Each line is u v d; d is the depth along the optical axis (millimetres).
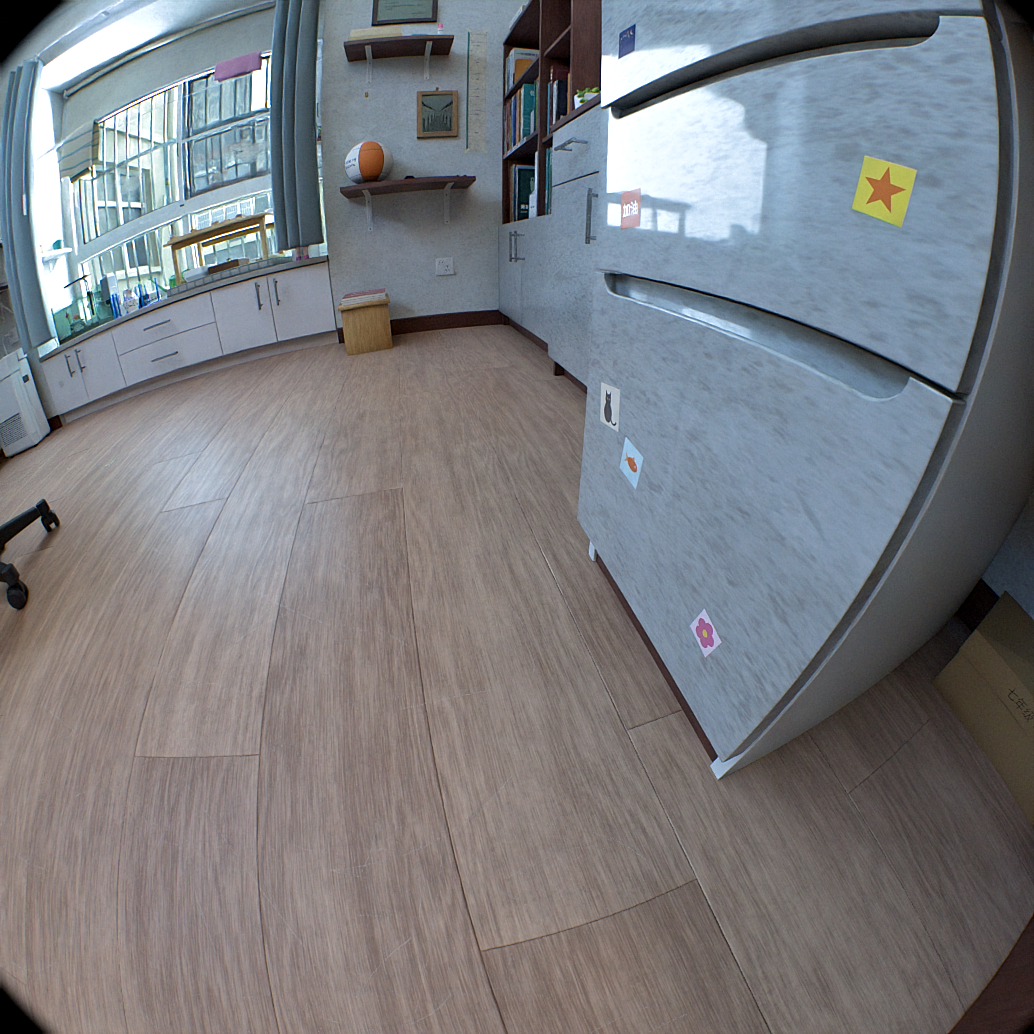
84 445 1054
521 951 219
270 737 356
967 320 86
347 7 742
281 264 1464
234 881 226
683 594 329
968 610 447
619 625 500
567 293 994
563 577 567
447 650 467
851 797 295
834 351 168
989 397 110
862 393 147
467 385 1193
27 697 286
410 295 1779
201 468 824
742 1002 159
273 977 162
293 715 381
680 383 283
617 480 417
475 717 400
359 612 506
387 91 1119
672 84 188
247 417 1072
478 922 238
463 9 900
